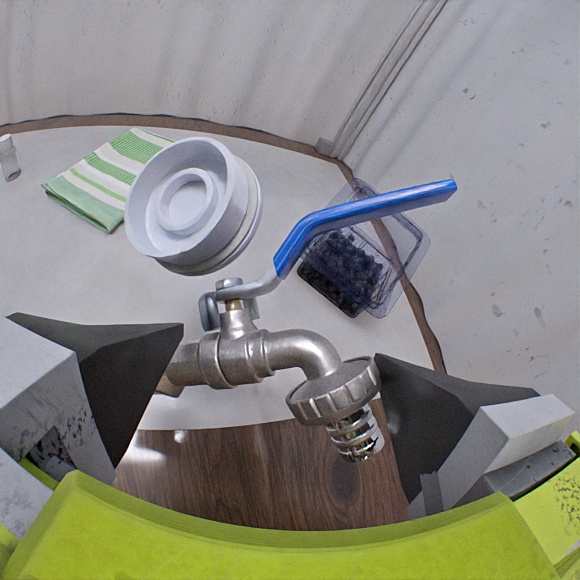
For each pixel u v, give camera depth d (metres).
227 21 0.305
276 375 0.247
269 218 0.377
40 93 0.251
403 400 0.069
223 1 0.256
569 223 0.168
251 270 0.309
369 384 0.076
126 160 0.319
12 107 0.224
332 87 0.486
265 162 0.475
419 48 0.343
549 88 0.135
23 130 0.267
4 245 0.171
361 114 0.527
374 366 0.084
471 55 0.236
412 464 0.053
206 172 0.102
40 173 0.243
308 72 0.443
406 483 0.052
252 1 0.268
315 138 0.620
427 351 0.355
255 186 0.102
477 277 0.311
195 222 0.094
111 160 0.304
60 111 0.332
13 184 0.209
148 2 0.206
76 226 0.236
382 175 0.510
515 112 0.210
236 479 0.175
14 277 0.166
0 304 0.144
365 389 0.075
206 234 0.084
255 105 0.511
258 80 0.450
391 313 0.367
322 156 0.611
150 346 0.067
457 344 0.343
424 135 0.387
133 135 0.343
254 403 0.223
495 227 0.286
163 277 0.256
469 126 0.301
